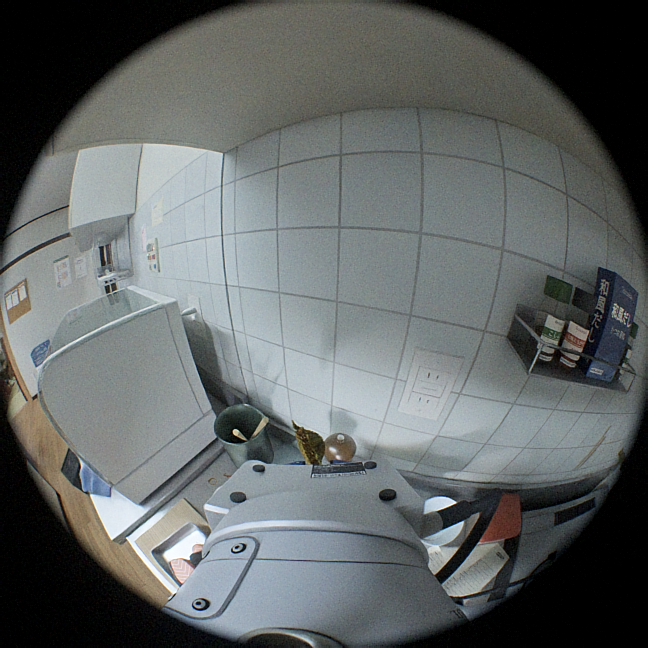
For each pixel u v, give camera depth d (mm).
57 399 87
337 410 358
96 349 169
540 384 170
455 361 225
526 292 157
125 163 388
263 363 407
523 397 188
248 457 342
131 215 565
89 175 247
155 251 488
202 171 301
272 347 375
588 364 85
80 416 125
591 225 65
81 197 263
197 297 444
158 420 280
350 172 205
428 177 169
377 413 318
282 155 229
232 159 265
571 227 92
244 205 290
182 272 447
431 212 184
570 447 132
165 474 275
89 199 308
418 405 272
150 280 607
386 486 58
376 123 162
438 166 158
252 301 356
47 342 770
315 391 365
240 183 277
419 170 170
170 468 291
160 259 502
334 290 275
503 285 171
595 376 75
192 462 352
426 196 179
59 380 98
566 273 116
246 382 472
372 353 283
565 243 106
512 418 204
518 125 71
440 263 201
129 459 201
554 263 124
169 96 66
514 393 195
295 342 342
